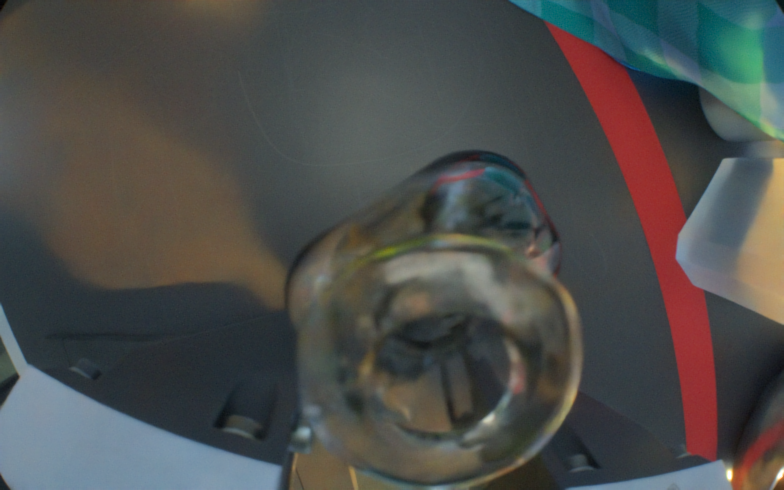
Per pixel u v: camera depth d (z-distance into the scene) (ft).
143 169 0.599
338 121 0.585
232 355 0.228
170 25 0.561
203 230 0.611
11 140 0.591
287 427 0.175
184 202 0.606
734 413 0.654
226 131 0.589
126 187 0.603
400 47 0.567
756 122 0.334
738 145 0.568
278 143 0.591
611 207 0.594
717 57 0.302
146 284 0.627
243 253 0.615
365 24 0.562
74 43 0.561
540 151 0.585
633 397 0.643
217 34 0.565
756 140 0.463
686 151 0.576
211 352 0.223
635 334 0.624
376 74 0.574
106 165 0.598
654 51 0.419
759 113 0.316
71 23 0.553
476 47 0.564
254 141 0.591
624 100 0.567
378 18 0.560
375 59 0.570
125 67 0.572
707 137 0.569
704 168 0.578
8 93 0.573
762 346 0.628
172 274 0.623
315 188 0.599
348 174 0.596
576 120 0.576
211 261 0.618
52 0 0.541
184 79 0.576
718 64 0.310
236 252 0.615
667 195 0.588
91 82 0.575
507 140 0.584
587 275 0.610
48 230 0.618
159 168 0.598
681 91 0.560
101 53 0.567
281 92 0.579
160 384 0.174
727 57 0.288
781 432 0.440
